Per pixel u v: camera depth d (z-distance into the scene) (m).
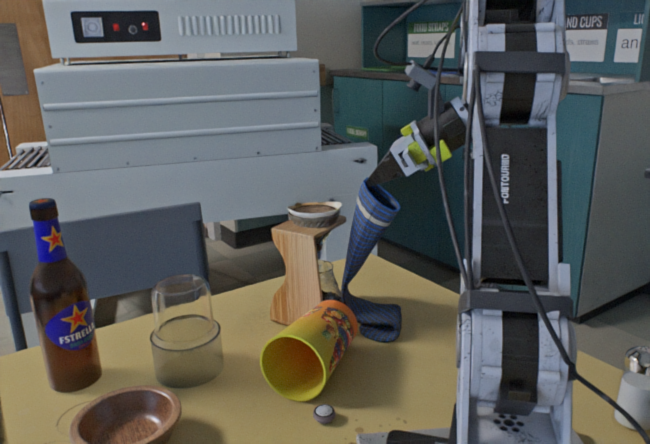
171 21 1.919
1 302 2.593
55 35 1.831
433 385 0.655
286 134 1.956
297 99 1.931
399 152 0.700
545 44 0.442
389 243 3.194
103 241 1.148
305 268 0.744
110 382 0.677
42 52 2.656
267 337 0.769
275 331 0.784
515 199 0.449
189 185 1.909
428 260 2.949
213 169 1.917
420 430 0.556
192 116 1.846
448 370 0.684
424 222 2.809
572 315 0.403
